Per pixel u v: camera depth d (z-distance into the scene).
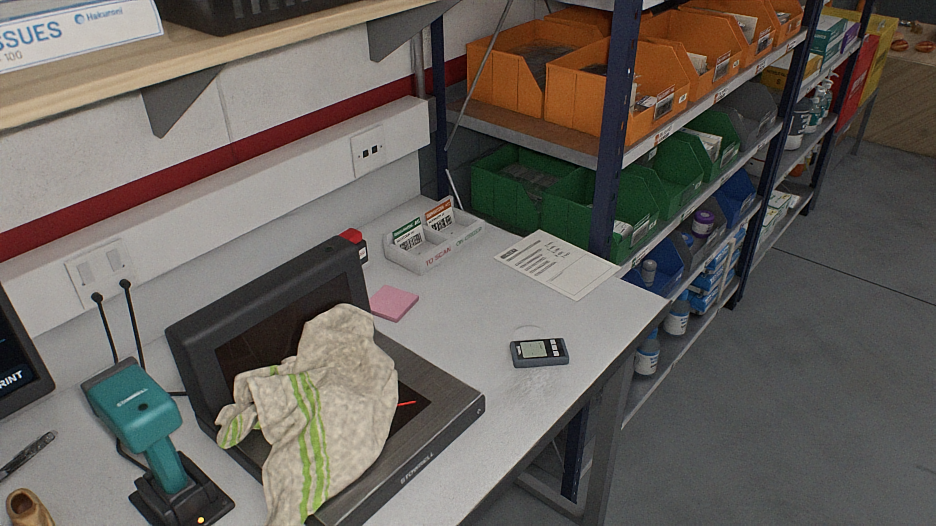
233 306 0.888
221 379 0.886
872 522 1.820
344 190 1.355
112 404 0.746
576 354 1.096
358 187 1.383
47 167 0.915
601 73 1.317
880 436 2.072
